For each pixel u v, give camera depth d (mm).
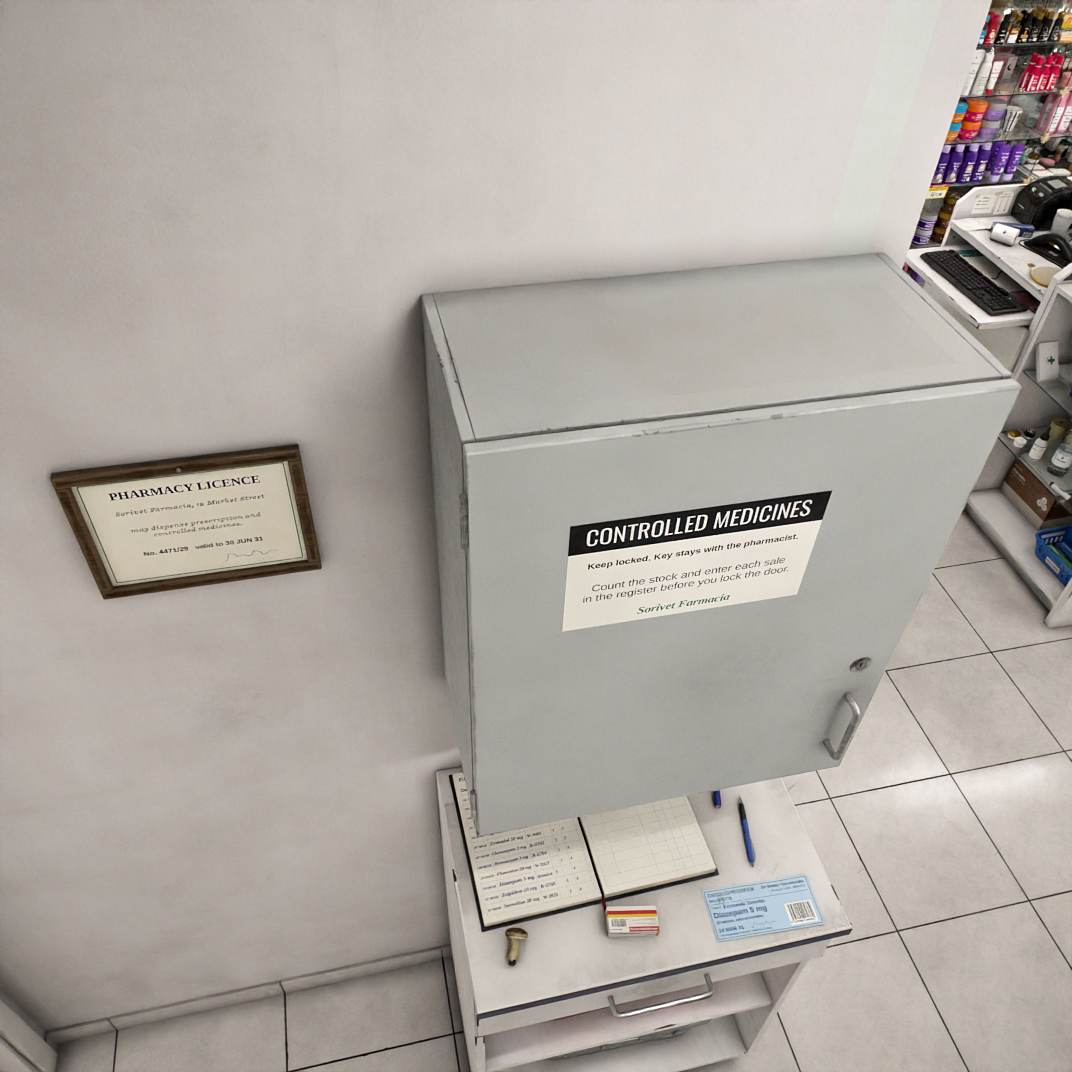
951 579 3418
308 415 1148
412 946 2311
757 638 1169
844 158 1063
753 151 1033
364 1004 2309
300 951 2191
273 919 2050
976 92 3963
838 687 1297
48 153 878
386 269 1035
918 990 2358
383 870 2005
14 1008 2045
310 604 1382
